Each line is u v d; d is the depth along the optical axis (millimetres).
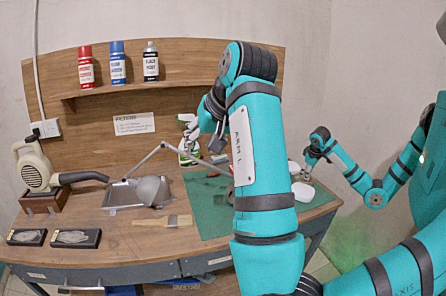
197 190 792
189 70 876
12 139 689
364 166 952
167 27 770
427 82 498
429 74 476
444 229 78
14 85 596
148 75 725
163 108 915
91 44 674
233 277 975
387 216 781
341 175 1140
